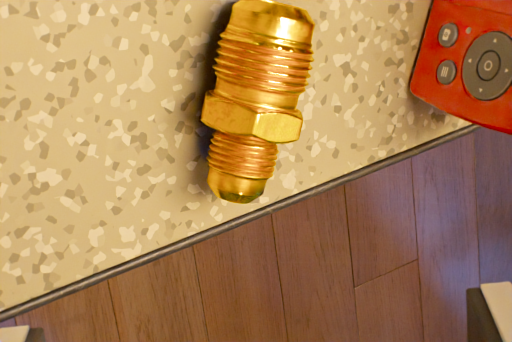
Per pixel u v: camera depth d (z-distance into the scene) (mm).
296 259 1497
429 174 1594
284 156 260
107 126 231
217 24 239
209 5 236
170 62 235
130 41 228
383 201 1558
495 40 251
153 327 1394
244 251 1442
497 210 1701
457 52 262
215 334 1455
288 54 226
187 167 245
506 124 246
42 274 232
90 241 237
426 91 269
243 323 1477
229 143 232
